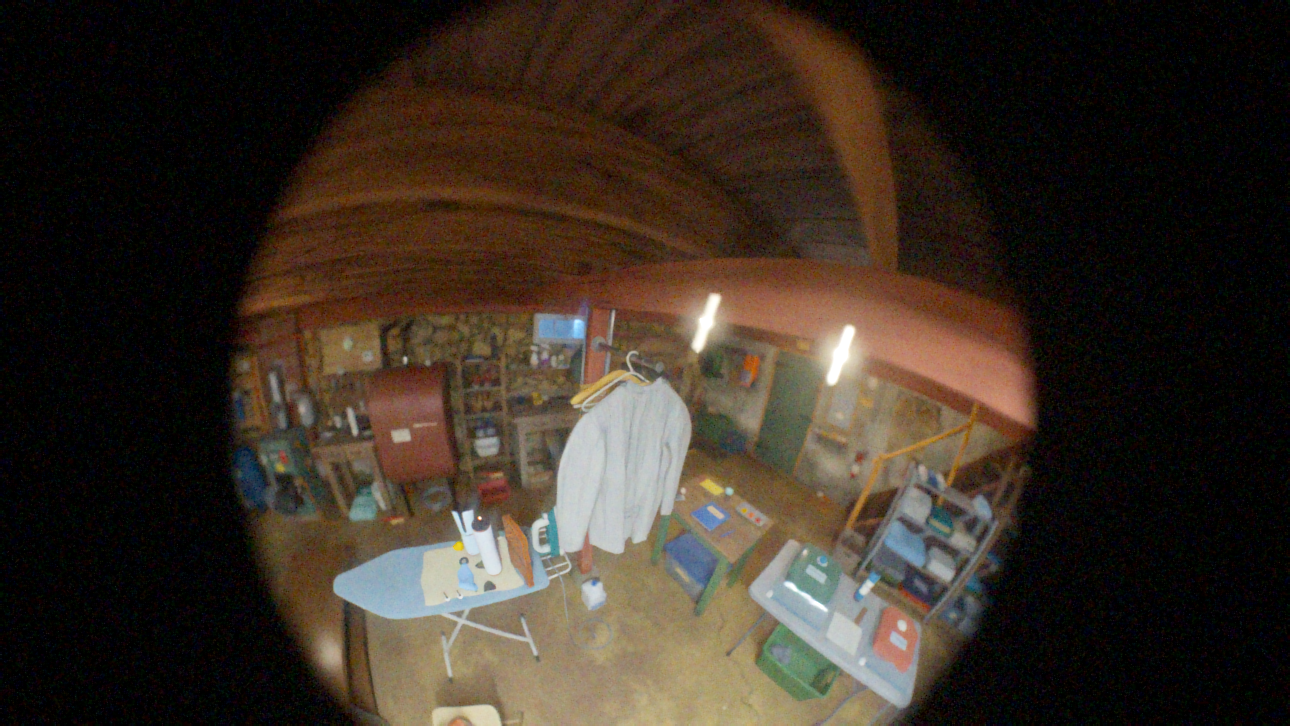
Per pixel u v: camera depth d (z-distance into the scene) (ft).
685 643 4.387
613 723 2.585
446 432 6.086
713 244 1.714
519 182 0.904
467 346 7.762
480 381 8.131
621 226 1.389
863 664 1.623
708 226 1.631
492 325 8.208
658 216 1.386
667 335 12.589
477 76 0.460
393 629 2.799
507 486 8.412
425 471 5.962
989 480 2.588
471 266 2.832
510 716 2.289
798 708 2.358
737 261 1.617
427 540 5.561
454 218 1.613
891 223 0.462
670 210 1.415
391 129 0.406
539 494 8.813
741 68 0.448
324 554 2.378
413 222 1.395
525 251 2.159
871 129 0.194
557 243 2.260
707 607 5.324
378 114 0.313
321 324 4.017
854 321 1.023
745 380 12.529
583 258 2.471
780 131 0.757
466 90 0.512
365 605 1.532
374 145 0.394
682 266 2.074
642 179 1.234
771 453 12.610
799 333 1.325
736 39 0.307
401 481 5.649
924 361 0.704
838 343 1.125
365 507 5.181
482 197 0.897
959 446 4.337
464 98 0.534
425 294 6.268
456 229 1.665
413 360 6.707
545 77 0.582
